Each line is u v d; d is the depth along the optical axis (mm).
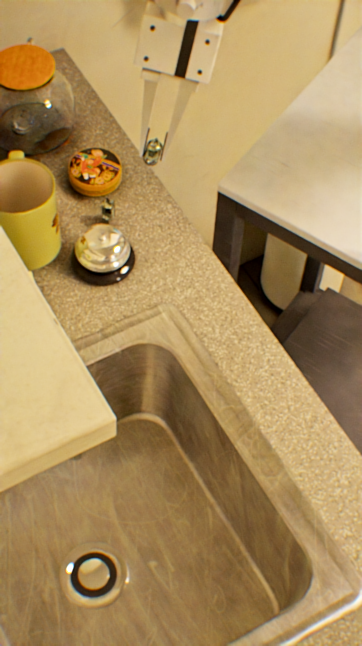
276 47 1955
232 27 1847
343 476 1237
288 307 2216
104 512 1380
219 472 1340
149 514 1381
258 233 2456
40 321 621
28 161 1345
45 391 594
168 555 1350
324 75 1576
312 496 1221
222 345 1336
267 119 2119
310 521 1200
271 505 1221
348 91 1558
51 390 594
